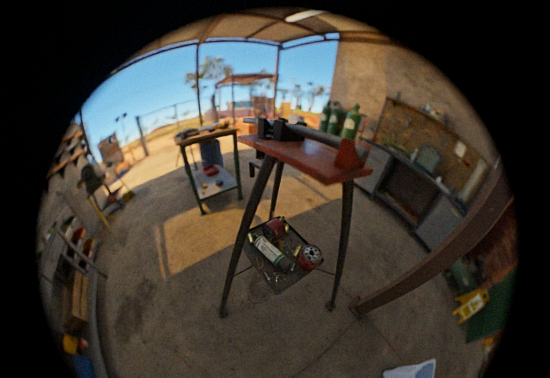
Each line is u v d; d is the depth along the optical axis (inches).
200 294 36.74
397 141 51.38
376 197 78.65
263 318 34.81
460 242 8.91
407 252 52.35
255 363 27.69
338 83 51.34
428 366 14.73
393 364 25.34
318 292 40.01
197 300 35.58
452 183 31.12
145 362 20.99
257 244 26.46
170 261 41.69
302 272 25.93
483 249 25.89
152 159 119.25
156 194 66.21
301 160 9.06
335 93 59.66
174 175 80.67
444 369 16.47
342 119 72.11
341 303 38.17
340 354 29.40
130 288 33.09
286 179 77.10
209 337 30.17
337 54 29.59
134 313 28.71
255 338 31.55
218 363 26.48
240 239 18.25
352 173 9.17
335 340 31.81
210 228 51.48
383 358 27.20
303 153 10.23
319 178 8.48
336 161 8.86
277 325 33.97
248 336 31.68
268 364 27.79
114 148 80.68
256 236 30.10
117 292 30.68
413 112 30.19
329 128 78.30
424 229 50.00
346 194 14.04
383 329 32.78
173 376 21.39
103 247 40.27
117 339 21.26
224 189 54.13
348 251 49.67
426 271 15.61
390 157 49.92
